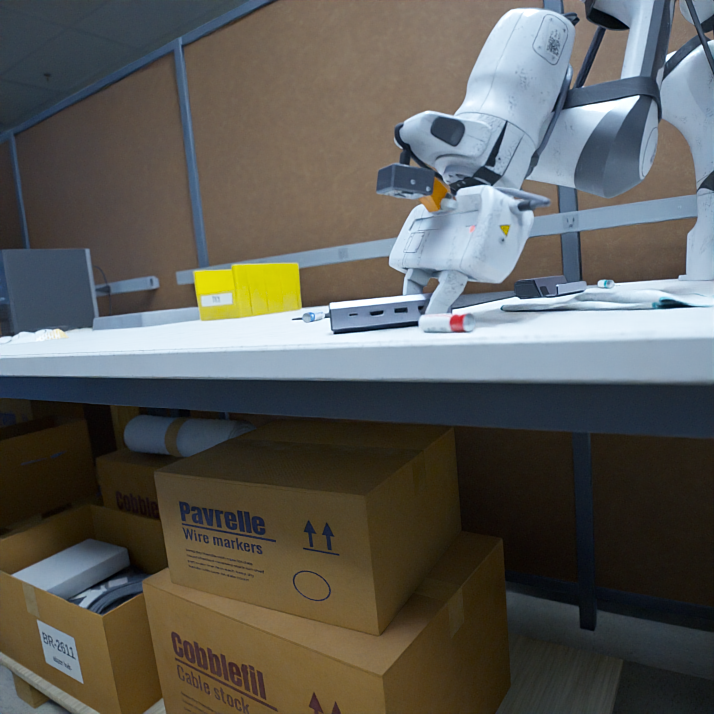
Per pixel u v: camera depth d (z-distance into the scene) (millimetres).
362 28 1449
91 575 1331
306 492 751
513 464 1409
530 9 508
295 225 1672
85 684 1044
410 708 706
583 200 1222
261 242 1756
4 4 3538
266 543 801
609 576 1316
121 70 1993
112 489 1538
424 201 538
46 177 2382
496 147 500
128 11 3847
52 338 1186
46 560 1387
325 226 1612
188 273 1867
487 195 456
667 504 1221
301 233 1664
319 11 1512
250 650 794
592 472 1302
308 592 776
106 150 2120
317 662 715
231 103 1737
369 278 1558
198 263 1929
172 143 1911
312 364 467
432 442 910
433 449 907
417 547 841
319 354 462
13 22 3778
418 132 493
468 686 853
